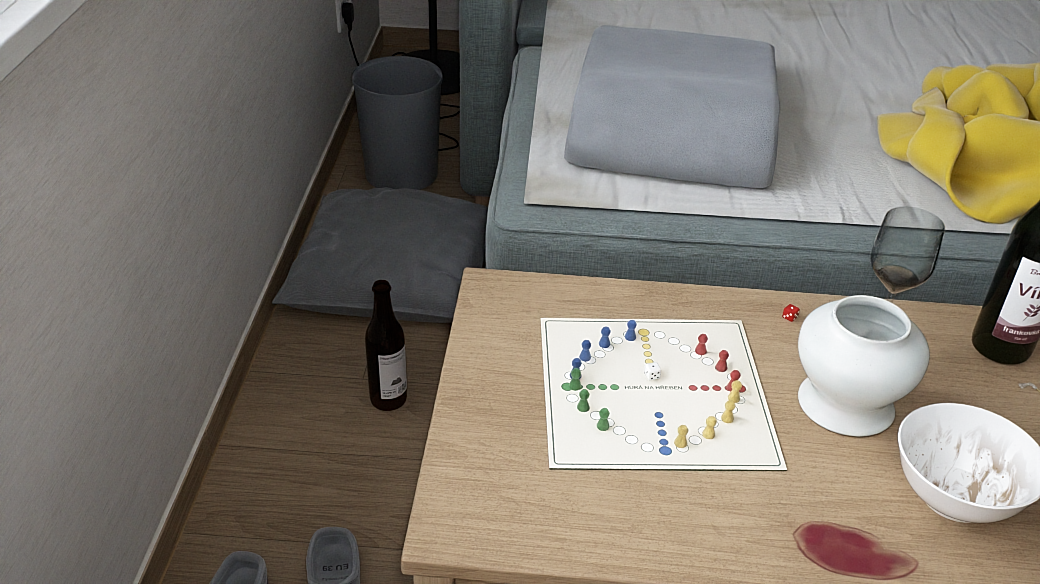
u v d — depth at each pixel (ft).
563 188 5.180
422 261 6.560
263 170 6.389
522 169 5.356
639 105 5.209
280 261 6.816
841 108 5.976
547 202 5.071
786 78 6.274
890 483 3.650
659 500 3.556
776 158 5.487
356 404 6.035
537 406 3.911
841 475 3.674
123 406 4.511
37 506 3.799
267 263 6.613
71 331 3.977
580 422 3.835
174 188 4.938
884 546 3.425
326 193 7.864
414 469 5.642
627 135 5.155
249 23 5.920
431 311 6.483
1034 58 6.617
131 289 4.514
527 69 6.330
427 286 6.458
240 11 5.746
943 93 5.788
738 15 7.044
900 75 6.356
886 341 3.602
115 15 4.178
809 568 3.345
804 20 7.008
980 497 3.580
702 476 3.651
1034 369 4.167
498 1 6.593
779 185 5.265
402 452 5.740
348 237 6.707
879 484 3.645
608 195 5.139
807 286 5.007
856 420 3.813
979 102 5.316
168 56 4.758
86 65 3.956
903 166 5.458
